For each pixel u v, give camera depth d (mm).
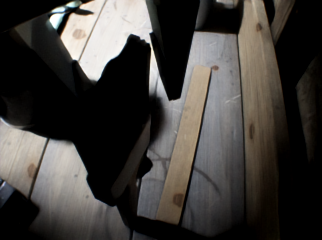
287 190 236
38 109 330
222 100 394
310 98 353
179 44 90
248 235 289
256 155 310
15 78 78
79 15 478
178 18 78
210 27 481
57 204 299
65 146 338
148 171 329
